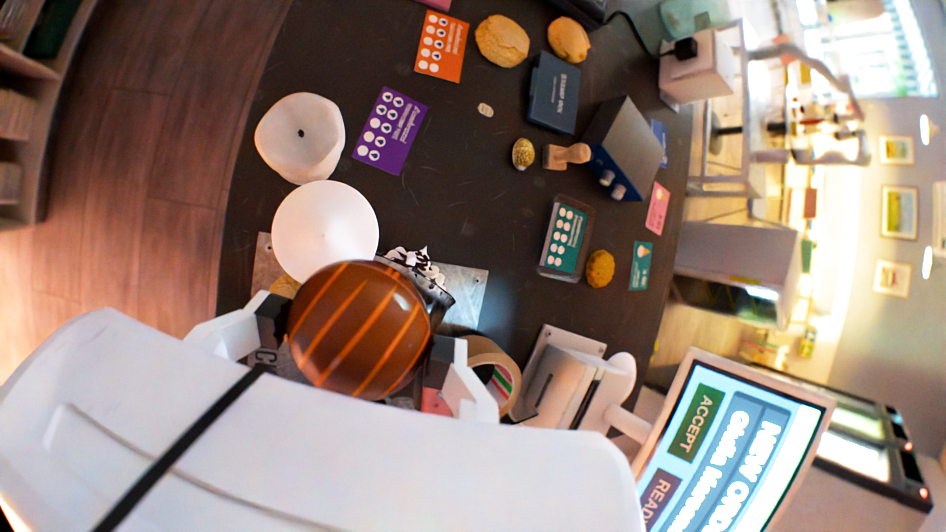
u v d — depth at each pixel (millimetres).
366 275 117
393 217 335
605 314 505
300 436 68
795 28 3251
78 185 619
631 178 420
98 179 665
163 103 756
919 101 1617
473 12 338
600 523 67
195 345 83
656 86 506
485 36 336
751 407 242
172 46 721
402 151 328
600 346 502
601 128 403
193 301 911
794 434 204
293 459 62
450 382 120
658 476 274
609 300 505
